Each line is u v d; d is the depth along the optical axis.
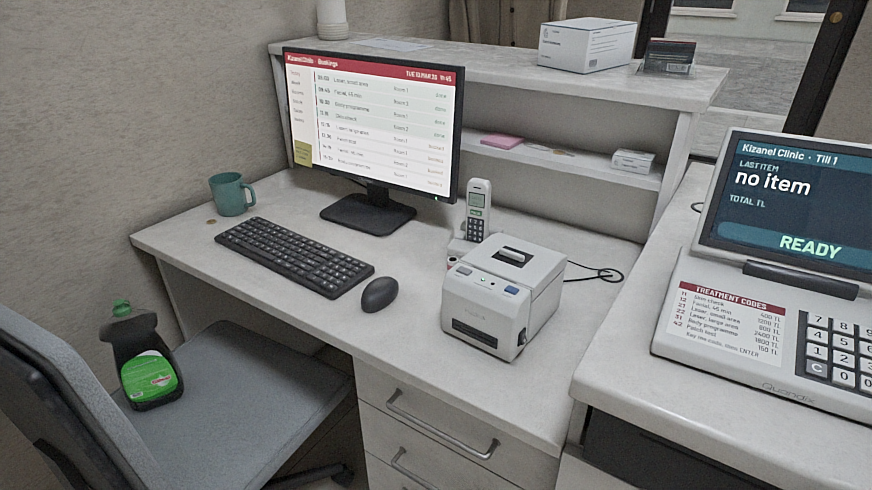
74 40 0.994
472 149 1.148
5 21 0.898
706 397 0.540
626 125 1.036
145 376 1.033
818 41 2.471
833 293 0.607
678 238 0.834
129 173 1.157
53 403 0.608
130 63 1.092
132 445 0.704
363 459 1.496
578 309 0.928
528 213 1.266
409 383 0.805
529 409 0.728
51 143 1.010
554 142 1.141
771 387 0.533
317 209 1.291
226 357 1.213
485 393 0.755
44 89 0.975
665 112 0.984
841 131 2.524
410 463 1.002
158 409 1.077
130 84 1.104
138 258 1.233
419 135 1.079
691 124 0.899
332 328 0.886
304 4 1.436
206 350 1.231
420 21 1.912
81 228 1.103
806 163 0.610
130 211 1.184
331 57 1.123
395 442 0.998
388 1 1.729
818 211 0.609
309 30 1.478
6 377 0.636
